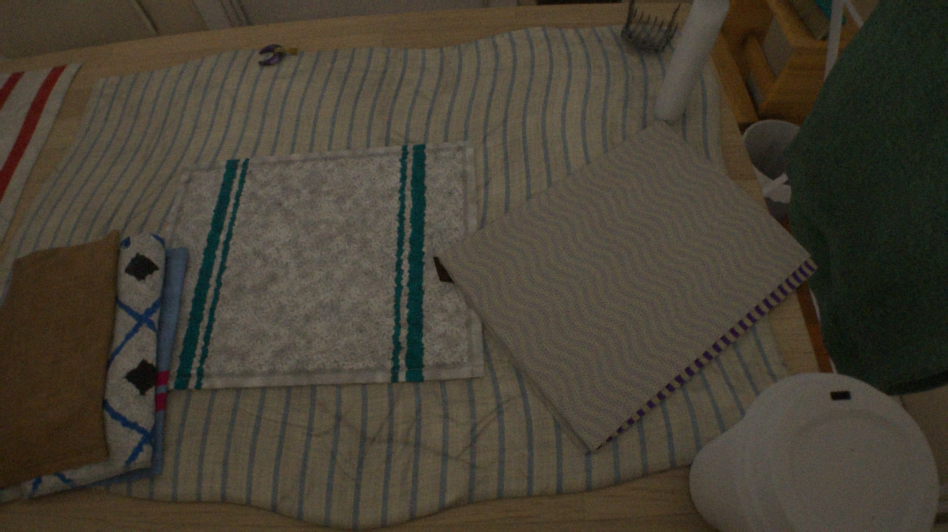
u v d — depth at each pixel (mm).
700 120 454
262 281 391
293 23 545
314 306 380
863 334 464
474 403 346
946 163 355
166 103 495
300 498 320
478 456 329
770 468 202
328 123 470
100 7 1575
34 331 356
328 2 1721
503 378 353
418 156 442
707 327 359
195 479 327
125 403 326
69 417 325
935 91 361
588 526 308
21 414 327
